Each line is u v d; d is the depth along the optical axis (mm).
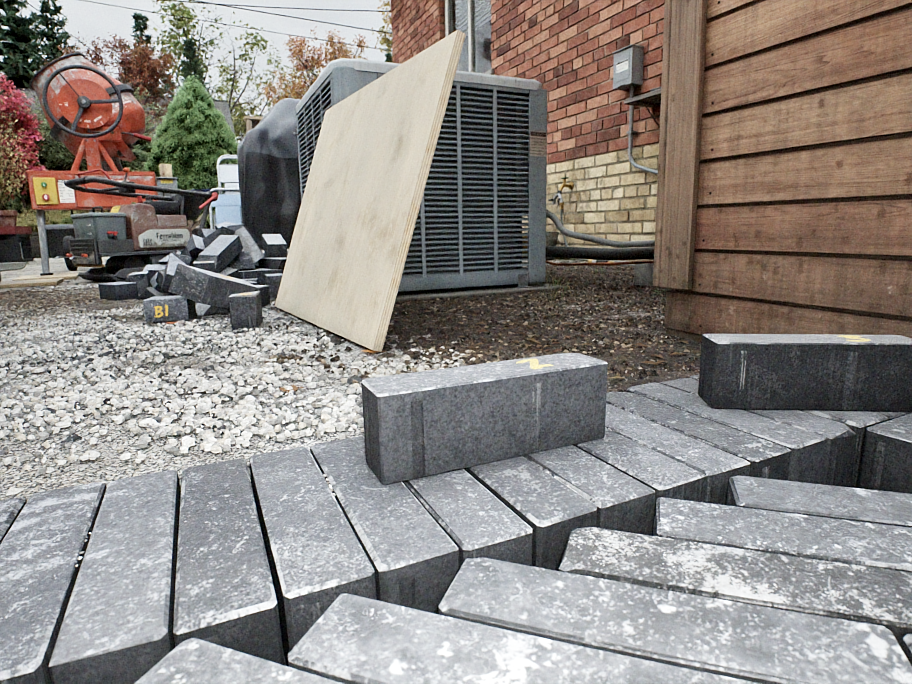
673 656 266
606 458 503
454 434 475
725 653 266
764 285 911
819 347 603
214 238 2189
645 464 488
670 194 1048
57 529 390
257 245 2293
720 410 627
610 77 3422
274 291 1874
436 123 989
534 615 298
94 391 758
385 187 1105
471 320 1314
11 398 747
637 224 3350
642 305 1509
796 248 854
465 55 6043
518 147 1911
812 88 802
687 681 250
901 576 319
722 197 966
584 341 1053
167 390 772
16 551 362
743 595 309
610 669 259
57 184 3035
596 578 328
